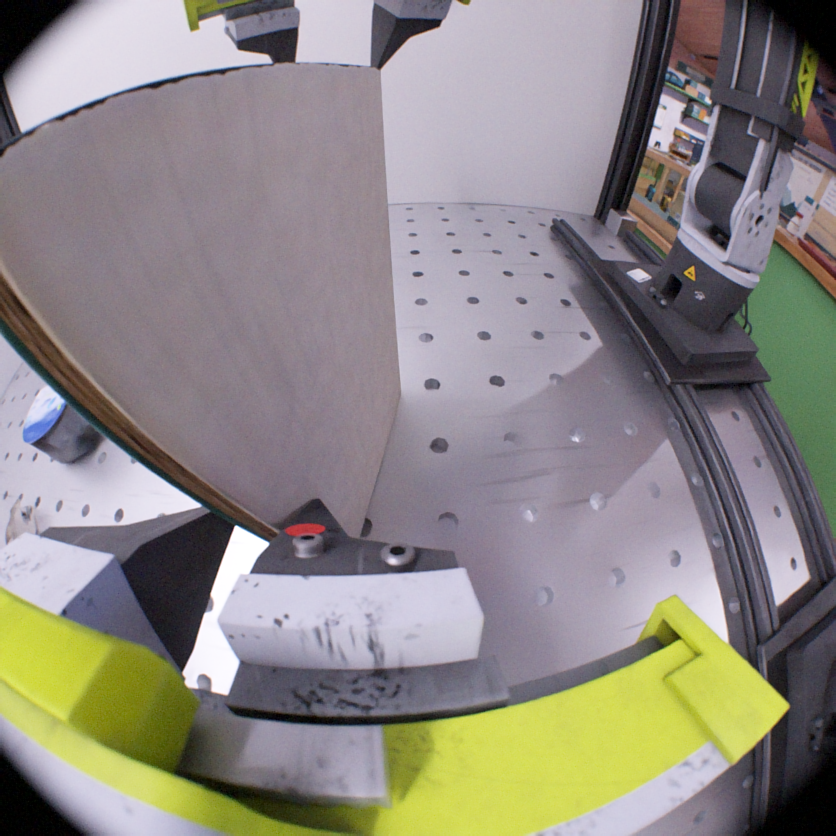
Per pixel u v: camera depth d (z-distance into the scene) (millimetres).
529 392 235
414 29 118
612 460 202
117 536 50
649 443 209
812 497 147
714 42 1111
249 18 70
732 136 110
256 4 65
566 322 283
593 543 171
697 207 182
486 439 213
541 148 371
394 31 116
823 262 373
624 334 280
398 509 187
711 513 174
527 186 429
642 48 193
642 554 164
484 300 299
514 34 223
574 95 291
